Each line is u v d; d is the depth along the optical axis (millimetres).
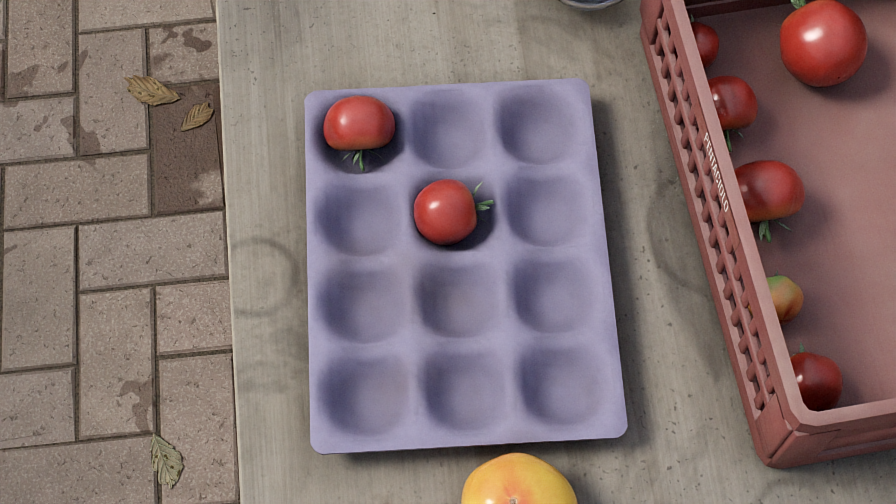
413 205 1080
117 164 2046
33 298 1959
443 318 1063
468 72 1158
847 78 1110
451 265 1064
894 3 1174
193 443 1874
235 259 1089
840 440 976
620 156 1126
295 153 1127
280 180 1117
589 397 1033
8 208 2016
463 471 1020
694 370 1051
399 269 1054
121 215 2012
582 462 1022
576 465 1021
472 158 1110
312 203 1075
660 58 1129
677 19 1039
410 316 1040
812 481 1017
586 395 1035
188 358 1925
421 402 1012
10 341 1933
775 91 1139
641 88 1152
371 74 1157
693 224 1089
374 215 1099
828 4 1095
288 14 1181
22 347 1929
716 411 1038
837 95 1138
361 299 1071
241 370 1051
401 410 1025
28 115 2081
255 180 1117
